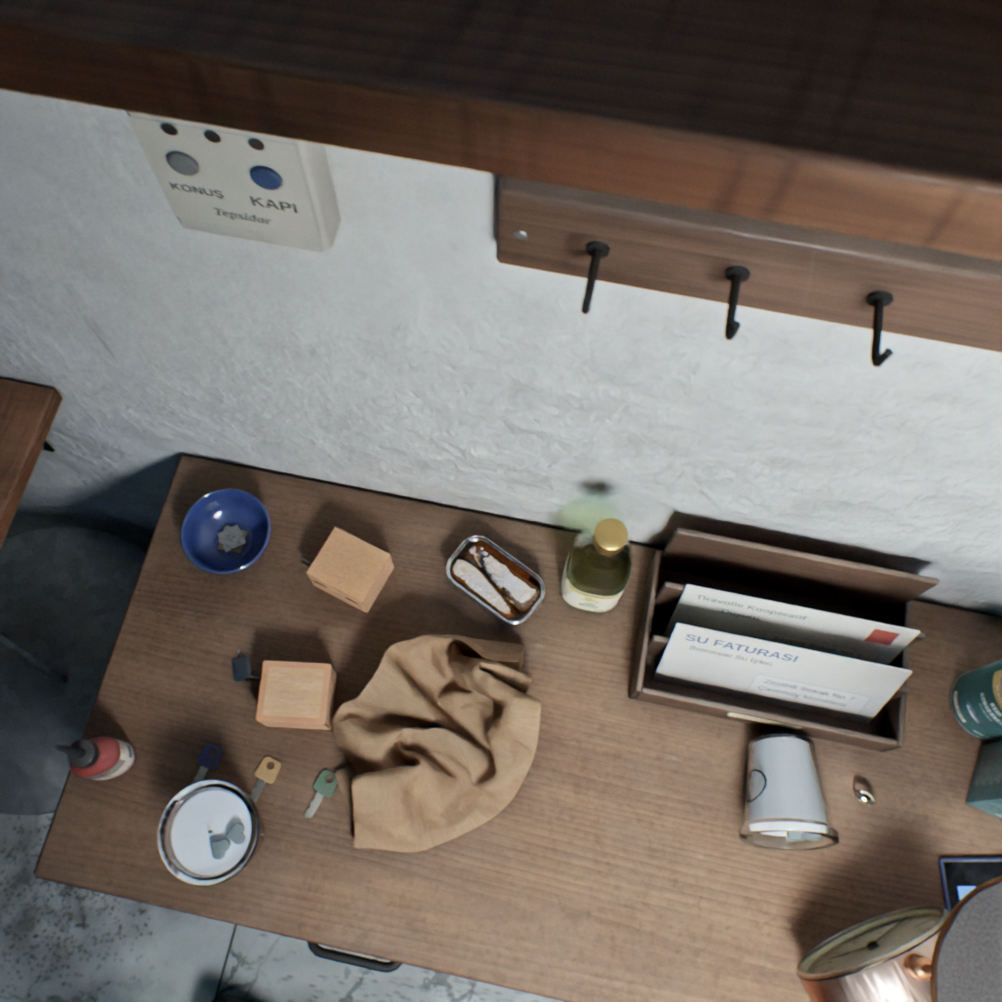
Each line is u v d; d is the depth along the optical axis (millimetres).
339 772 958
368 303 701
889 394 670
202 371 878
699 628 904
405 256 635
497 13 190
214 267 701
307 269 676
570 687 996
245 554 1040
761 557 937
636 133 182
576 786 961
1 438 966
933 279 514
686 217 515
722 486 876
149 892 925
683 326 643
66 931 1695
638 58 186
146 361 884
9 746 1288
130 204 646
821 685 936
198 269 708
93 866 934
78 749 876
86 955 1682
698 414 756
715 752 973
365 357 783
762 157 180
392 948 908
